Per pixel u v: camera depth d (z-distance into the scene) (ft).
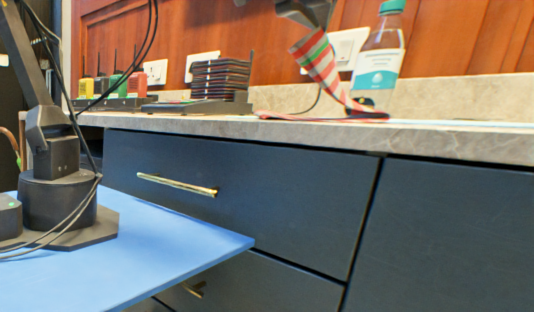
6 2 1.450
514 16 1.619
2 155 8.981
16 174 9.381
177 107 2.101
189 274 1.142
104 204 1.905
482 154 0.898
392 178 1.069
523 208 0.855
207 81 2.453
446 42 1.802
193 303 1.881
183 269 1.140
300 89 2.376
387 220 1.095
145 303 2.255
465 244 0.952
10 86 8.654
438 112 1.808
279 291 1.443
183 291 1.936
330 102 2.231
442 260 0.997
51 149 1.352
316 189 1.263
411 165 1.026
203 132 1.660
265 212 1.448
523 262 0.867
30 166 3.866
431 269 1.020
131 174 2.197
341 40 2.176
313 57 1.233
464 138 0.921
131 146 2.158
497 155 0.876
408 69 1.944
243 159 1.502
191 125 1.717
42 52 22.613
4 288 1.009
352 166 1.156
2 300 0.946
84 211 1.428
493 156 0.882
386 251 1.108
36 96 1.420
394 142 1.048
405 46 1.942
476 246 0.934
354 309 1.210
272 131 1.369
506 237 0.886
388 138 1.059
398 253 1.082
